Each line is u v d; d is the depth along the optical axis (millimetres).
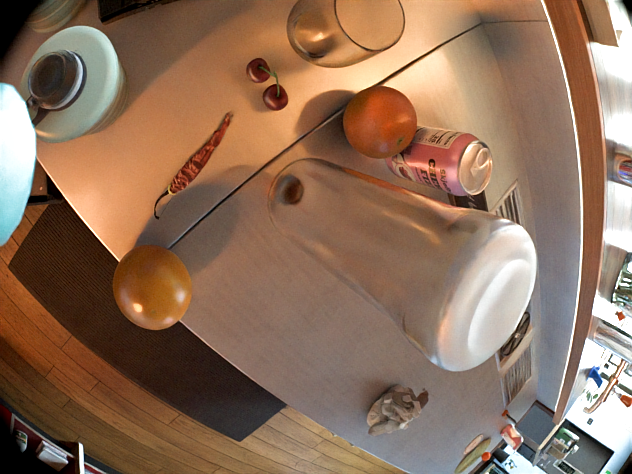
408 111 314
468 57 424
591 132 364
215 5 259
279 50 307
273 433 1747
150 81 258
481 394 813
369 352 508
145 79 255
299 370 452
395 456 700
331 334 458
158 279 259
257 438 1703
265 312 397
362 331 485
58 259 952
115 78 154
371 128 313
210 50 275
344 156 382
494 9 375
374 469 2508
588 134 372
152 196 295
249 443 1688
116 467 1299
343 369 494
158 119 275
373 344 506
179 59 264
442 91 420
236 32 280
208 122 300
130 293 249
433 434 754
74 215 949
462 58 419
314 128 358
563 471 3657
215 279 354
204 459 1577
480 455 1108
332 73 342
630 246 722
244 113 314
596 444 3597
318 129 357
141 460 1370
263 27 290
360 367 511
